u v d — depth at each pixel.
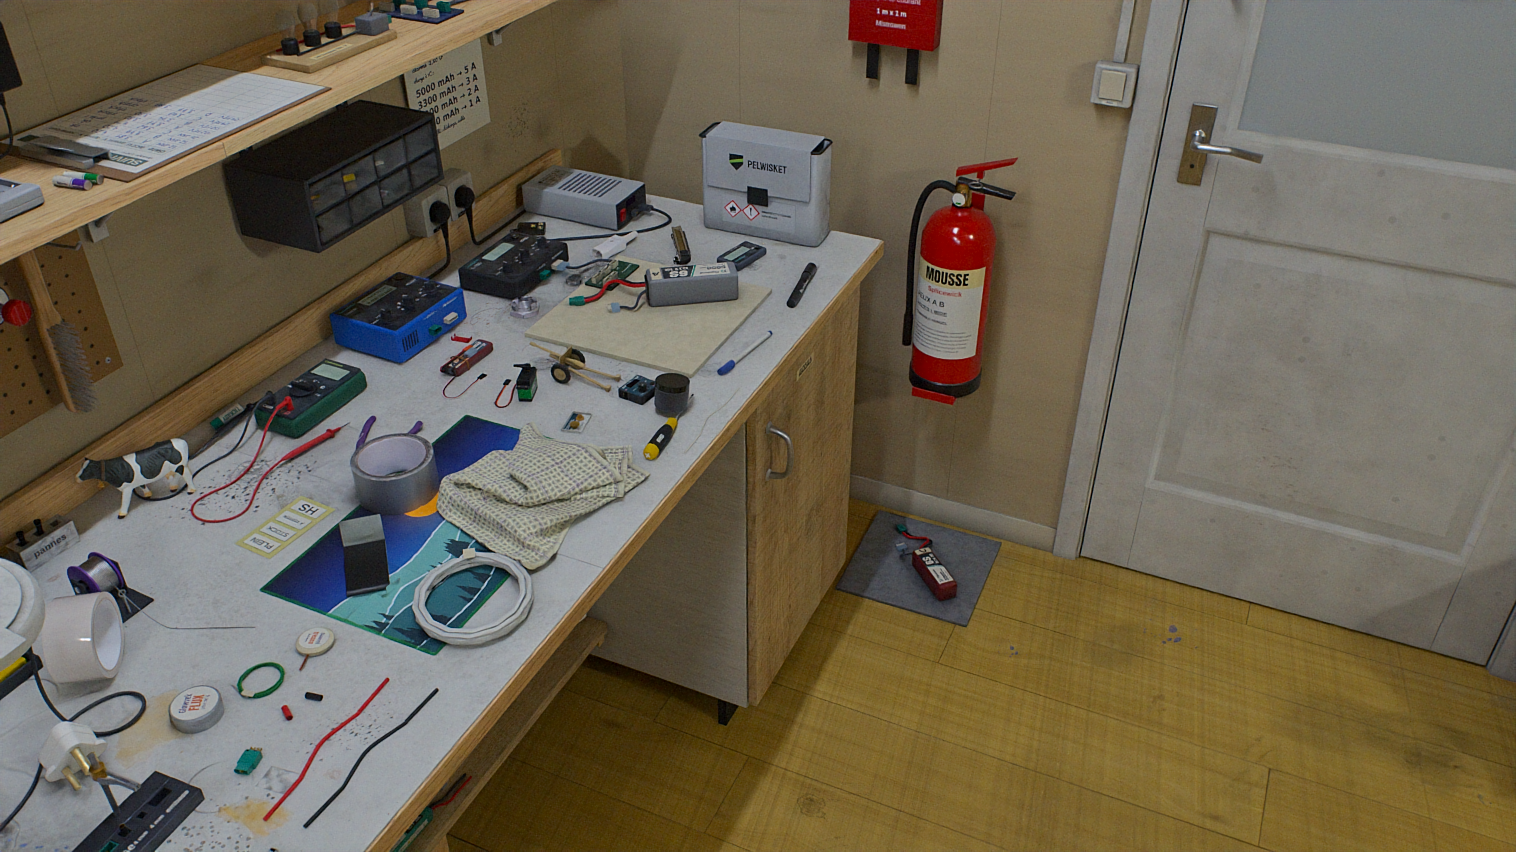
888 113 2.439
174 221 1.663
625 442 1.720
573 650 2.302
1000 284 2.532
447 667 1.364
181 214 1.671
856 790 2.273
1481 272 2.132
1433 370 2.258
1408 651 2.569
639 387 1.794
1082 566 2.790
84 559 1.514
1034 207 2.413
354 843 1.174
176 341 1.715
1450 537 2.417
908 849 2.167
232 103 1.484
